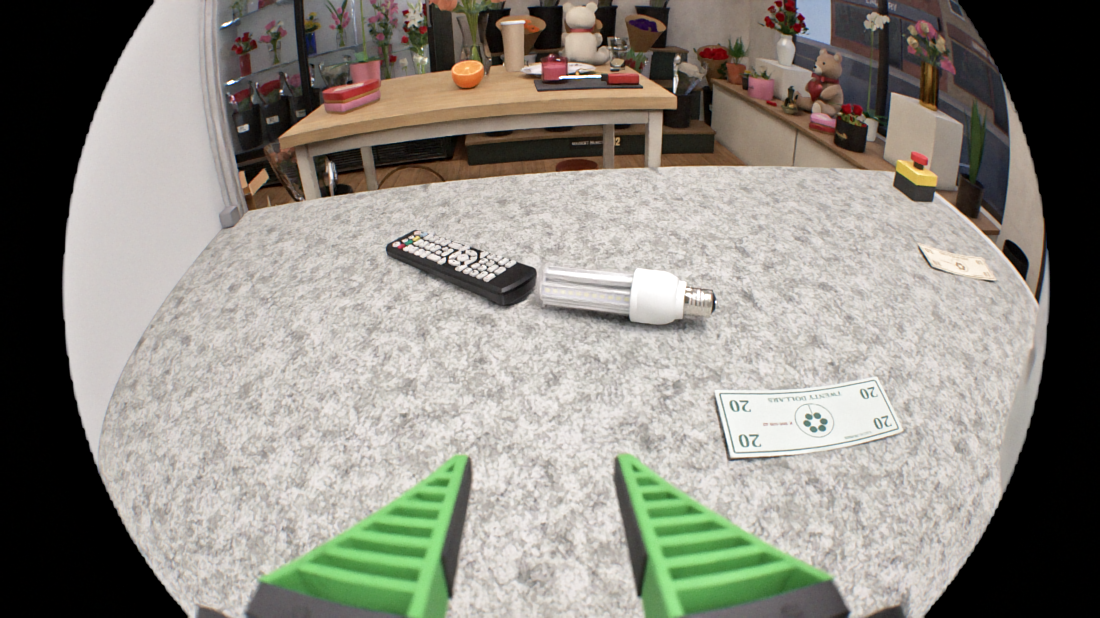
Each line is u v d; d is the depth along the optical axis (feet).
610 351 1.358
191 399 1.174
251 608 0.199
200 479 0.930
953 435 0.935
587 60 5.393
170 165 1.669
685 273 1.673
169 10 1.234
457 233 1.978
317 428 1.127
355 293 1.642
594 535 0.891
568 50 5.351
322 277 1.742
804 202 2.171
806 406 1.129
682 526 0.347
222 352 1.370
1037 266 3.212
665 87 10.326
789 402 1.146
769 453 1.013
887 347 1.280
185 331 1.465
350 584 0.261
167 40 1.358
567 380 1.270
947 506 0.752
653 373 1.277
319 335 1.448
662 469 1.020
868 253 1.759
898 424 1.003
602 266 1.727
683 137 10.079
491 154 9.905
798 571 0.265
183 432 1.056
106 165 1.089
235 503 0.894
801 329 1.388
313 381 1.272
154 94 1.398
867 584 0.671
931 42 4.621
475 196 2.287
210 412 1.139
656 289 1.354
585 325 1.458
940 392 1.081
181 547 0.722
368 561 0.287
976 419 0.949
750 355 1.310
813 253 1.765
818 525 0.837
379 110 4.164
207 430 1.079
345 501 0.948
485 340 1.416
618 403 1.195
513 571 0.826
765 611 0.229
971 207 4.433
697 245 1.832
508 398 1.223
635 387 1.238
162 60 1.379
